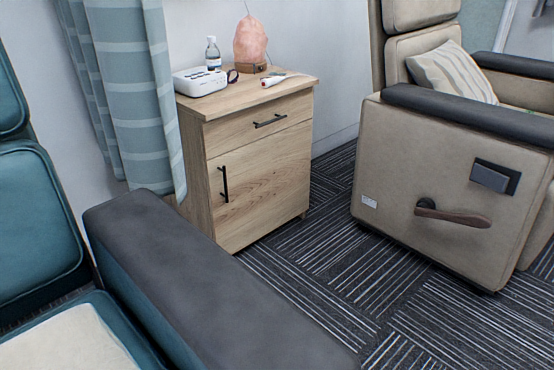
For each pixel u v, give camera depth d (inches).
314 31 74.35
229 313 20.69
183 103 47.74
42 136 48.03
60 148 50.05
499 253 48.43
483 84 56.72
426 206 52.13
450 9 61.19
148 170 39.63
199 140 47.76
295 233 66.92
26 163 26.54
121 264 24.80
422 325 50.77
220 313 20.70
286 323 20.12
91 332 25.58
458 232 51.51
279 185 60.60
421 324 50.91
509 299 54.36
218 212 53.43
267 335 19.52
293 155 60.20
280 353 18.66
